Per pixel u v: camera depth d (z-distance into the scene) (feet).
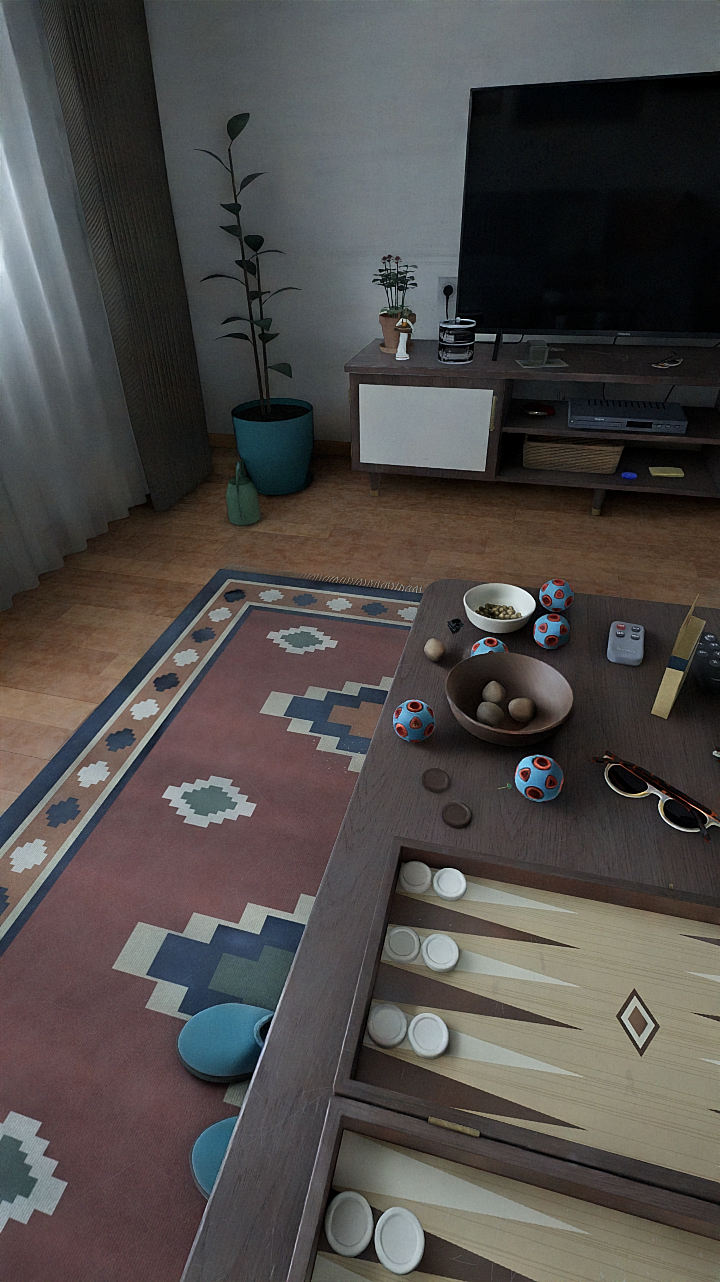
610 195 6.205
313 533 7.408
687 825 2.246
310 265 8.103
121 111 6.110
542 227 6.498
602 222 6.343
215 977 3.291
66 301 6.269
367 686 5.133
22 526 6.294
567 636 3.044
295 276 8.227
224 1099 2.852
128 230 6.429
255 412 8.265
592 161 6.096
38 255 5.976
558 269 6.668
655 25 6.077
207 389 9.455
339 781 4.334
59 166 5.957
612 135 5.950
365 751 4.553
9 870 3.845
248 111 7.345
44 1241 2.486
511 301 6.953
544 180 6.276
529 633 3.237
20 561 6.183
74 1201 2.581
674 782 2.428
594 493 7.447
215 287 8.578
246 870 3.796
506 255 6.722
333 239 7.863
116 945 3.445
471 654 2.951
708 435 6.713
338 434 9.303
